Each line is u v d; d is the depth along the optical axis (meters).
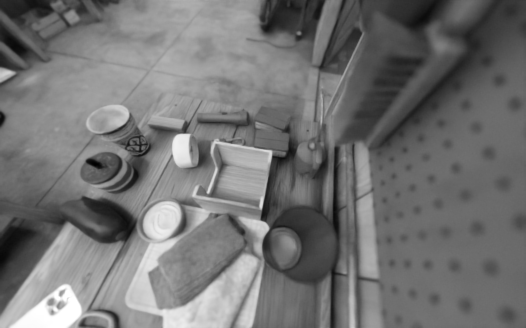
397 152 0.240
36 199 1.281
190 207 0.466
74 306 0.361
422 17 0.246
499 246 0.119
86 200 0.416
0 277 1.061
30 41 1.812
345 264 0.369
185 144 0.453
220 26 2.536
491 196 0.129
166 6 2.710
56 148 1.480
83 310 0.360
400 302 0.187
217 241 0.381
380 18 0.183
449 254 0.149
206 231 0.396
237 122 0.583
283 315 0.376
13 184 1.321
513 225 0.114
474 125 0.150
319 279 0.241
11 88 1.756
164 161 0.527
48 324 0.346
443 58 0.159
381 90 0.196
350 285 0.301
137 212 0.455
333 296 0.393
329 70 2.210
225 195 0.482
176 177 0.506
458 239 0.145
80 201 0.406
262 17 2.312
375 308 0.258
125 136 0.438
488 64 0.149
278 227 0.453
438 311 0.148
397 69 0.178
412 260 0.183
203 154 0.546
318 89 2.041
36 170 1.382
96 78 1.894
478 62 0.158
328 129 0.578
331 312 0.387
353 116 0.230
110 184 0.432
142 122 0.589
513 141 0.123
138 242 0.423
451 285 0.143
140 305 0.367
